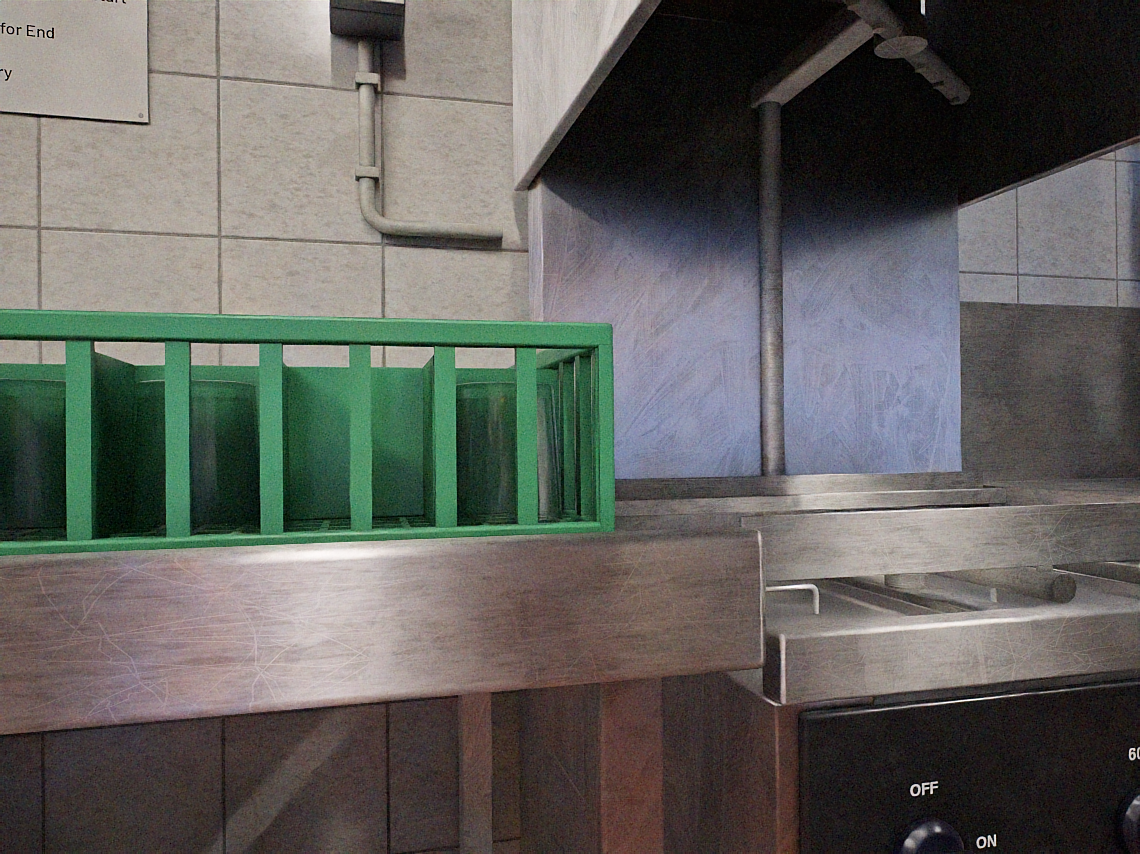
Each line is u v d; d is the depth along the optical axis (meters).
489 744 1.081
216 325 0.480
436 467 0.511
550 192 1.097
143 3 1.063
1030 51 1.129
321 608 0.398
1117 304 1.454
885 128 1.225
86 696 0.372
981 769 0.486
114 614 0.376
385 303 1.140
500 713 1.175
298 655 0.395
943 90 0.998
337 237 1.125
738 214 1.165
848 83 1.210
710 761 0.547
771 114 1.145
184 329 0.476
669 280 1.138
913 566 0.584
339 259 1.125
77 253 1.046
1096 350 1.404
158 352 1.068
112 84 1.053
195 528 0.544
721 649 0.450
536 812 1.053
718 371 1.155
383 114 1.142
